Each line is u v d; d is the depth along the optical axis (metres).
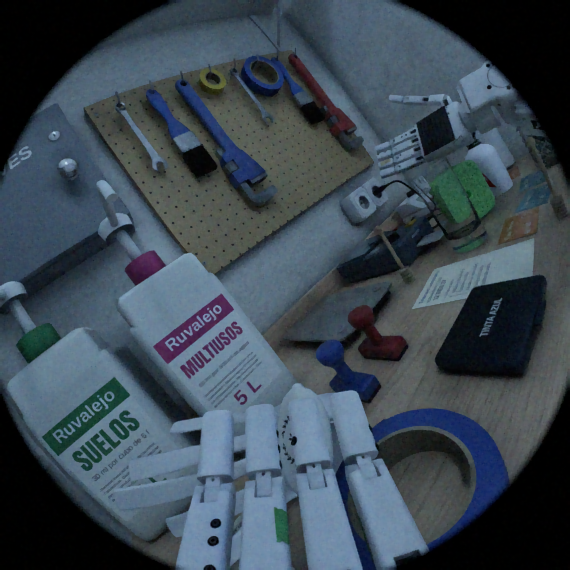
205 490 0.092
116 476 0.245
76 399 0.244
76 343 0.256
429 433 0.164
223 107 0.600
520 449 0.128
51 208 0.367
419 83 0.674
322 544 0.066
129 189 0.497
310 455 0.099
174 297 0.307
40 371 0.236
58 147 0.381
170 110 0.541
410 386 0.242
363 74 0.765
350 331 0.371
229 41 0.669
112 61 0.515
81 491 0.358
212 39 0.646
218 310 0.325
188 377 0.297
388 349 0.285
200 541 0.070
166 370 0.291
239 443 0.234
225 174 0.572
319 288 0.630
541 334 0.184
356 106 0.848
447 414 0.163
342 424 0.108
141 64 0.546
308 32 0.785
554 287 0.209
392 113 0.783
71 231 0.376
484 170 0.471
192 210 0.527
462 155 0.713
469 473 0.141
